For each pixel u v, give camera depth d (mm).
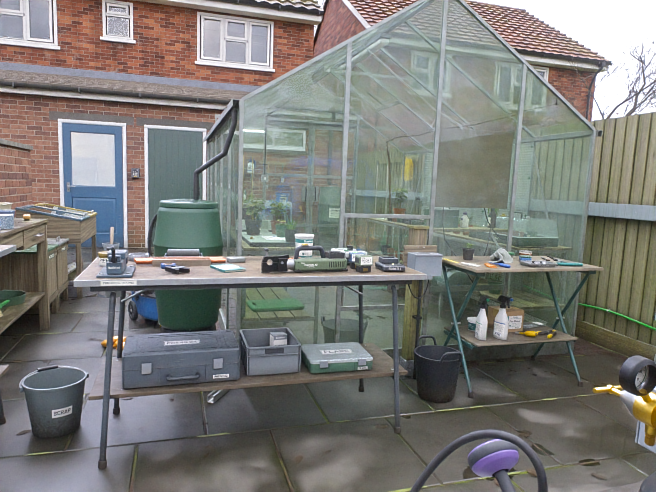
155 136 8376
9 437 2258
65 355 3311
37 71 10580
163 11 11134
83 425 2393
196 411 2582
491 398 2886
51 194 8043
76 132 8039
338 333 3191
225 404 2674
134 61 11101
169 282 1987
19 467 2031
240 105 2823
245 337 2558
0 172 4517
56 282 4293
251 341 2570
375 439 2365
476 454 678
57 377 2438
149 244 4298
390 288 2365
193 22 11343
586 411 2760
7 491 1875
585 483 2071
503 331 3009
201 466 2087
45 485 1920
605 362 3585
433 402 2801
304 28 12076
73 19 10653
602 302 3939
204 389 2163
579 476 2121
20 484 1920
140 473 2021
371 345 2820
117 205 8351
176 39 11288
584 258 4118
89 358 3273
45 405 2216
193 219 2867
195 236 2873
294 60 12110
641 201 3613
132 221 8454
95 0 10723
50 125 7909
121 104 8160
